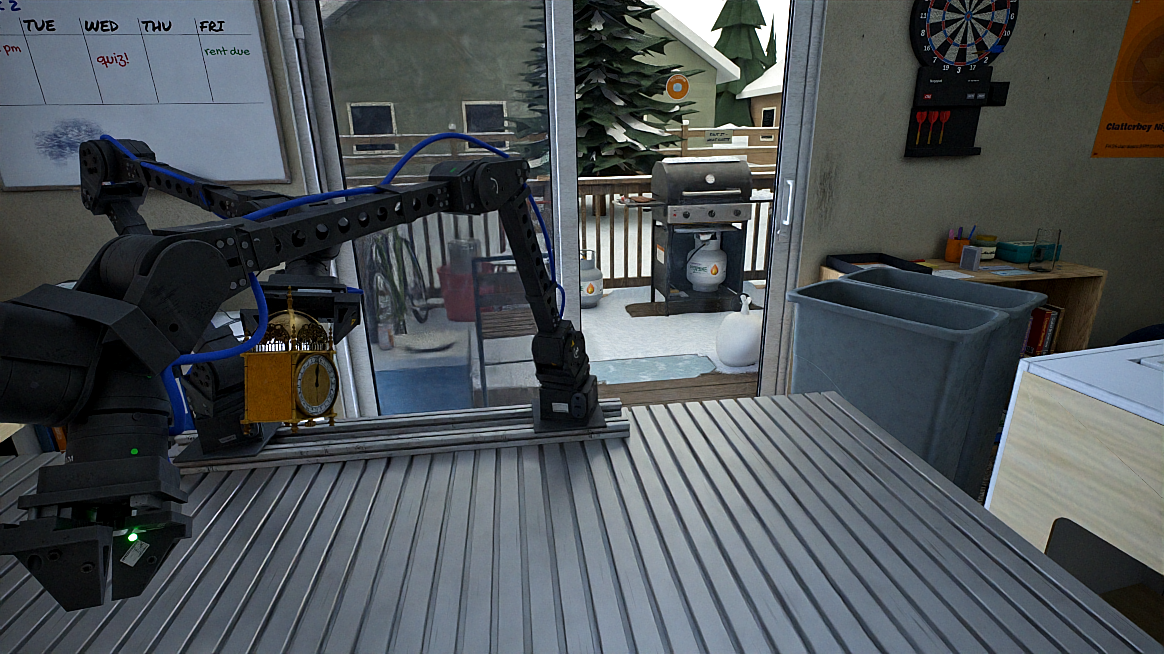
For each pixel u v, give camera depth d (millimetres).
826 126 2193
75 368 371
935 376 1418
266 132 1912
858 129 2215
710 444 1089
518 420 1164
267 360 672
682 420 1171
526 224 881
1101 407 1054
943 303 1588
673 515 880
